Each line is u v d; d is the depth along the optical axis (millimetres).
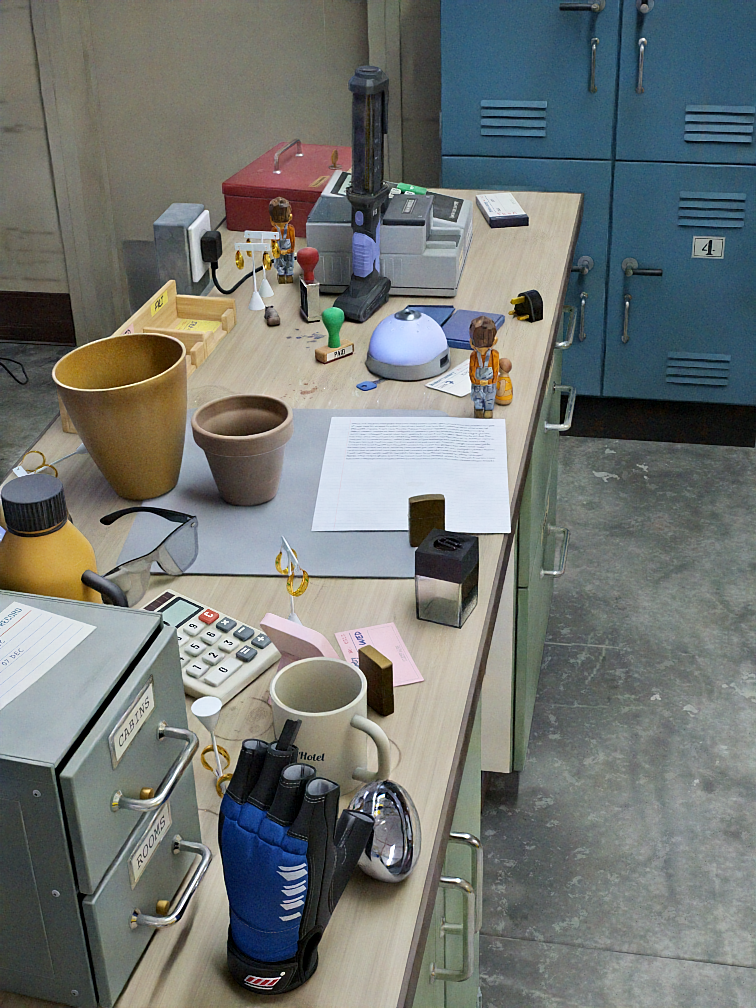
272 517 1619
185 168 4198
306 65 3983
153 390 1569
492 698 2413
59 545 1150
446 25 3270
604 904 2351
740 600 3097
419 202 2181
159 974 1059
